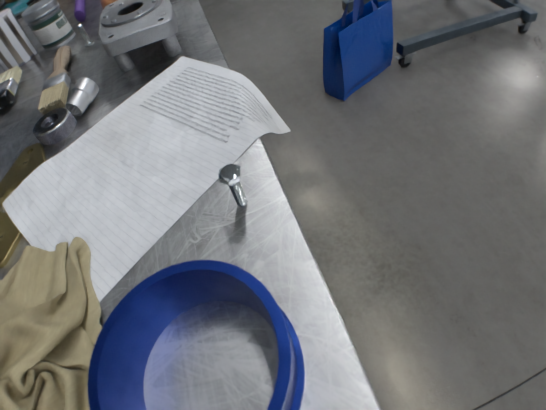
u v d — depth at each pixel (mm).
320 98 1777
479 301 1011
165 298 205
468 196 1249
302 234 246
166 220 277
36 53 607
